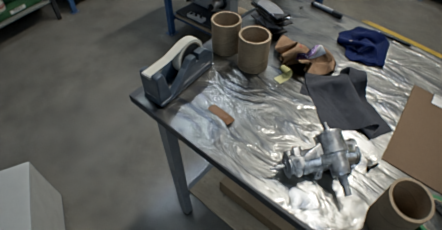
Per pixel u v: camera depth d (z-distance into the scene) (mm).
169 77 794
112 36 2447
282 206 571
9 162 1639
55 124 1826
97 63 2215
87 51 2324
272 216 1097
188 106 752
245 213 1190
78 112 1888
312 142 669
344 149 561
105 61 2226
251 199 1146
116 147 1700
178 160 1035
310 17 1018
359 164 625
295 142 671
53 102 1957
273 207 580
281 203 576
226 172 637
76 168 1610
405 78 804
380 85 786
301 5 1074
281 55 804
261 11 927
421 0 2820
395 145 650
